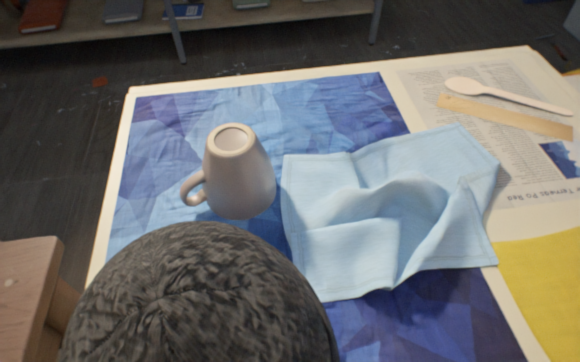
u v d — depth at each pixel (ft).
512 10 7.615
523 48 1.860
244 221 1.248
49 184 5.034
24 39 6.223
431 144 1.444
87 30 6.349
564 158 1.384
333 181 1.338
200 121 1.575
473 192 1.276
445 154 1.409
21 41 6.185
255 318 0.594
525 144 1.435
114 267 0.680
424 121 1.535
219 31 7.449
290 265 0.856
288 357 0.593
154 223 1.254
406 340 0.992
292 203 1.283
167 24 6.394
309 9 6.576
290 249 1.175
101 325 0.583
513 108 1.569
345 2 6.699
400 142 1.452
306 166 1.383
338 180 1.342
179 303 0.530
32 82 6.541
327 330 0.837
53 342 1.568
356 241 1.141
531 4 7.748
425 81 1.705
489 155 1.394
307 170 1.367
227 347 0.542
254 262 0.688
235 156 1.081
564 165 1.363
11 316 1.267
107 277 0.664
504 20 7.375
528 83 1.672
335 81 1.722
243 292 0.621
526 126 1.493
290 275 0.758
